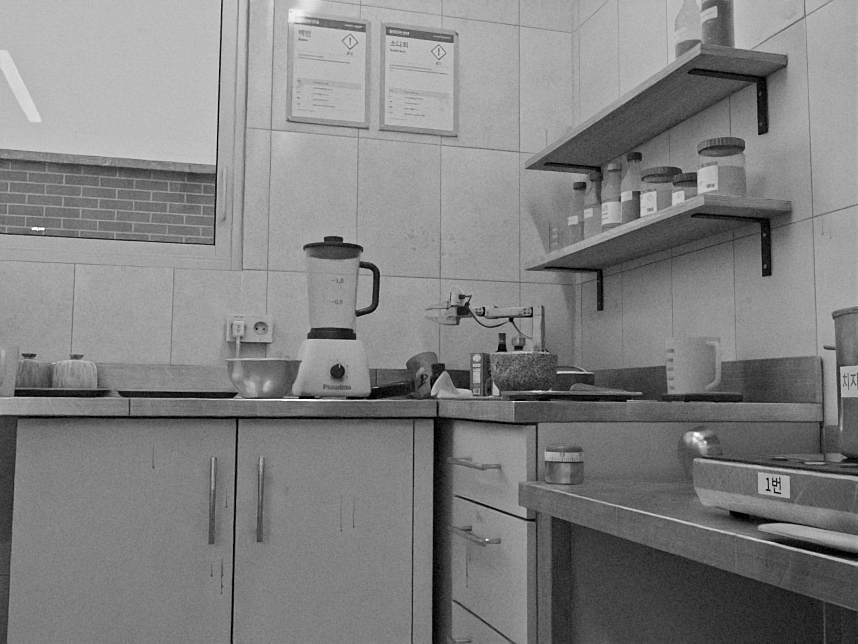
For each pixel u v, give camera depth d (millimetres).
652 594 1496
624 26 2420
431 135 2588
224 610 1745
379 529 1844
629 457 1506
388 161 2544
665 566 1507
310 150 2484
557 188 2685
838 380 996
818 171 1659
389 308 2507
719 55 1710
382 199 2530
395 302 2514
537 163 2498
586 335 2587
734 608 1536
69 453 1692
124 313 2310
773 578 811
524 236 2641
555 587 1366
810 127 1684
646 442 1517
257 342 2371
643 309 2272
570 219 2380
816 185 1663
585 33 2658
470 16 2655
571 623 1451
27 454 1672
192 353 2349
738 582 1543
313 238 2465
